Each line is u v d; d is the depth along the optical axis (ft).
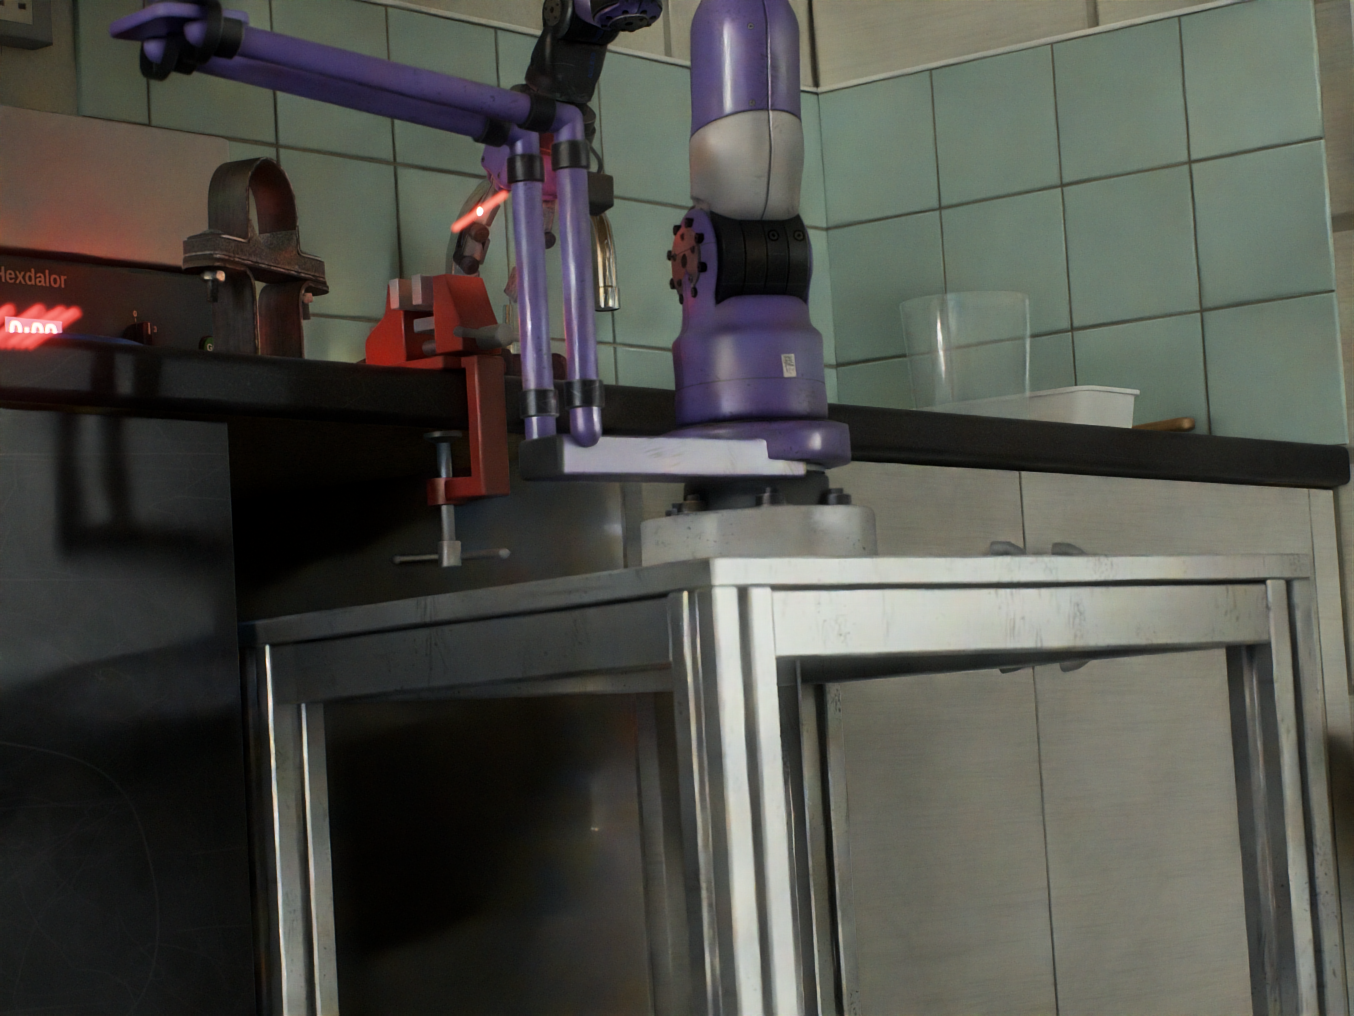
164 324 7.909
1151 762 9.552
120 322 7.801
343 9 10.012
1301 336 10.643
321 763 6.895
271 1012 6.848
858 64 11.792
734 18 6.761
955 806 8.765
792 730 7.754
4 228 7.558
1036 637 6.233
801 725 7.733
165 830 6.620
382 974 8.358
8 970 6.280
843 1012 7.726
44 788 6.393
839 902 7.747
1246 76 10.796
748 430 6.675
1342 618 10.556
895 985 8.475
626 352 10.885
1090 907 9.223
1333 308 10.576
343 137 9.953
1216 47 10.869
